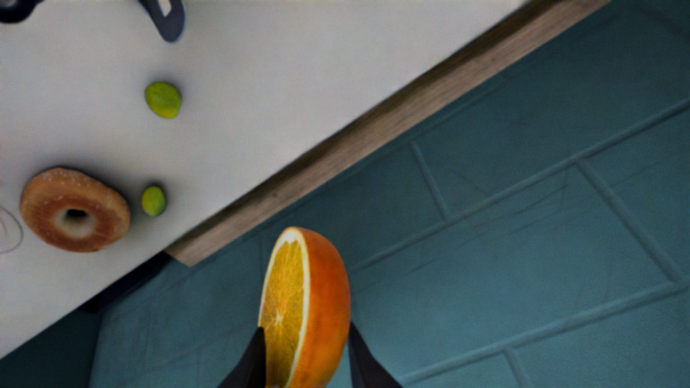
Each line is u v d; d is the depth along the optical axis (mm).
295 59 274
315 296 144
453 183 682
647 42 589
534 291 532
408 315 625
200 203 368
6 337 507
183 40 256
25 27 240
